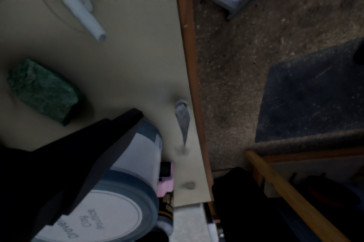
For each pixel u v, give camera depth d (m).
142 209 0.119
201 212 0.432
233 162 1.549
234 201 0.067
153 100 0.191
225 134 1.295
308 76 1.008
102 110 0.198
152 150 0.157
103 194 0.101
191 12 0.141
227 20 0.788
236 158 1.509
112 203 0.109
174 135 0.233
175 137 0.236
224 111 1.135
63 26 0.146
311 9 0.811
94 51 0.156
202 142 0.247
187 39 0.151
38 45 0.155
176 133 0.231
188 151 0.260
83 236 0.134
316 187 1.130
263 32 0.844
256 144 1.385
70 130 0.217
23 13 0.142
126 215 0.122
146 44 0.153
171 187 0.241
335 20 0.848
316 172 1.262
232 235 0.061
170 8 0.138
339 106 1.158
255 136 1.319
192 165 0.286
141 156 0.131
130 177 0.101
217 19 0.792
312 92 1.078
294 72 0.985
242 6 0.634
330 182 1.168
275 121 1.218
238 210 0.063
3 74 0.171
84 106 0.194
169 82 0.176
